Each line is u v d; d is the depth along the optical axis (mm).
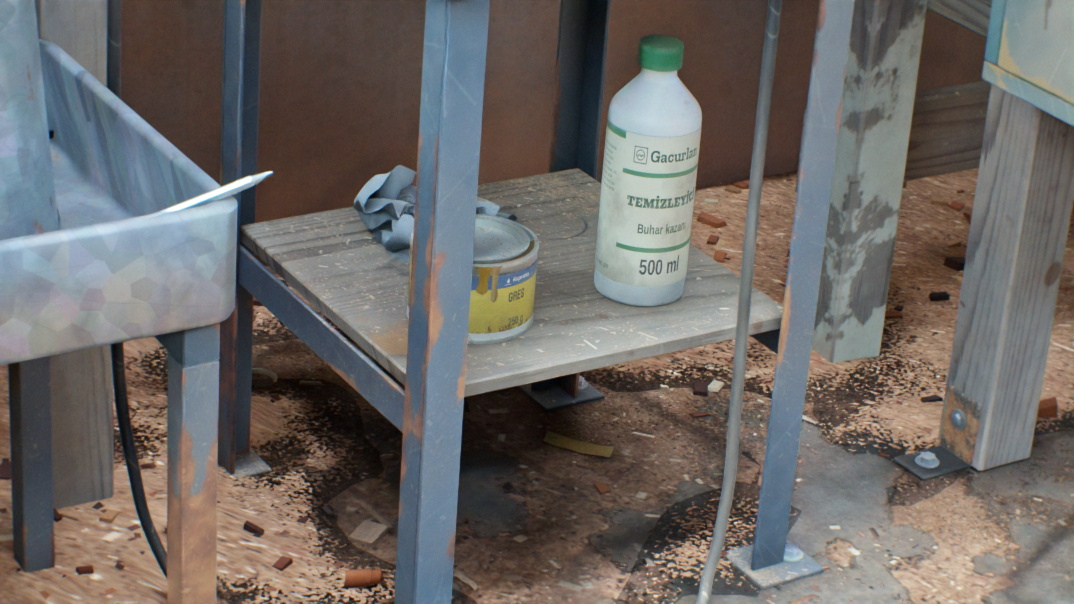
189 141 2231
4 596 1801
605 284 1855
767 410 2185
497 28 2360
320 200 2332
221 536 1904
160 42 2175
